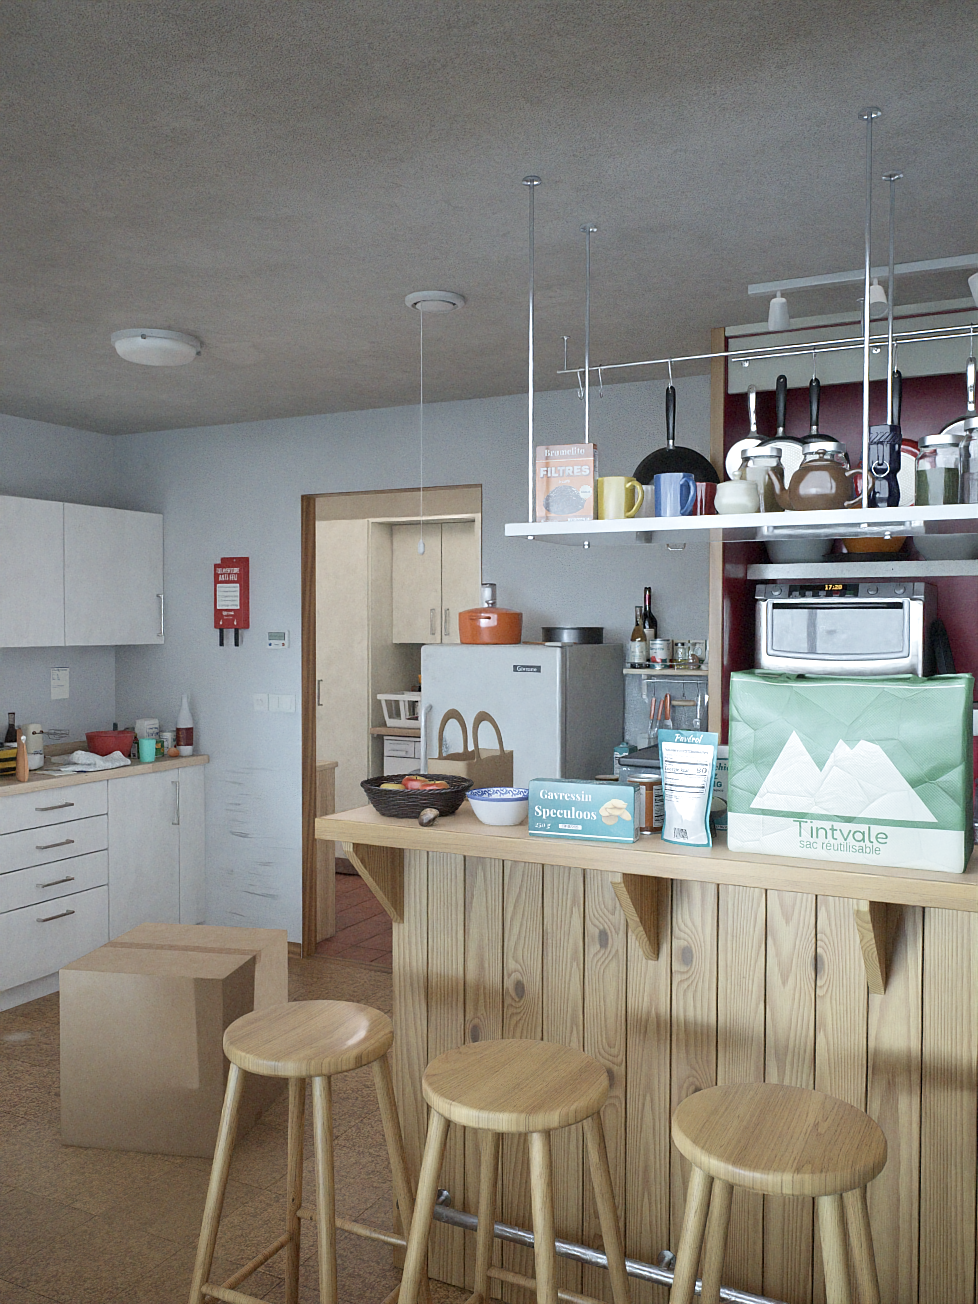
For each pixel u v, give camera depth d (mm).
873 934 1945
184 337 3515
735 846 2019
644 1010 2308
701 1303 1883
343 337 3561
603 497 2288
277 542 5009
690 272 2891
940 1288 2055
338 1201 2909
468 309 3238
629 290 3049
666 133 2069
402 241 2660
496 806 2244
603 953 2347
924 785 1864
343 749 6628
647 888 2227
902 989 2073
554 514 2338
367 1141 3245
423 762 3892
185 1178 3027
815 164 2208
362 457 4788
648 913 2235
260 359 3862
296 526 4959
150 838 4929
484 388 4335
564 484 2327
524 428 4430
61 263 2829
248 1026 2102
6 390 4391
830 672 3489
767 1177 1545
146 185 2321
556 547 4379
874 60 1799
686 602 4141
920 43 1746
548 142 2109
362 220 2521
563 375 4103
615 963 2336
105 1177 3033
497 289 3043
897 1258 2089
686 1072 2270
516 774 3782
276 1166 3095
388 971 4819
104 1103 3188
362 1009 2194
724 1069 2233
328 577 6647
